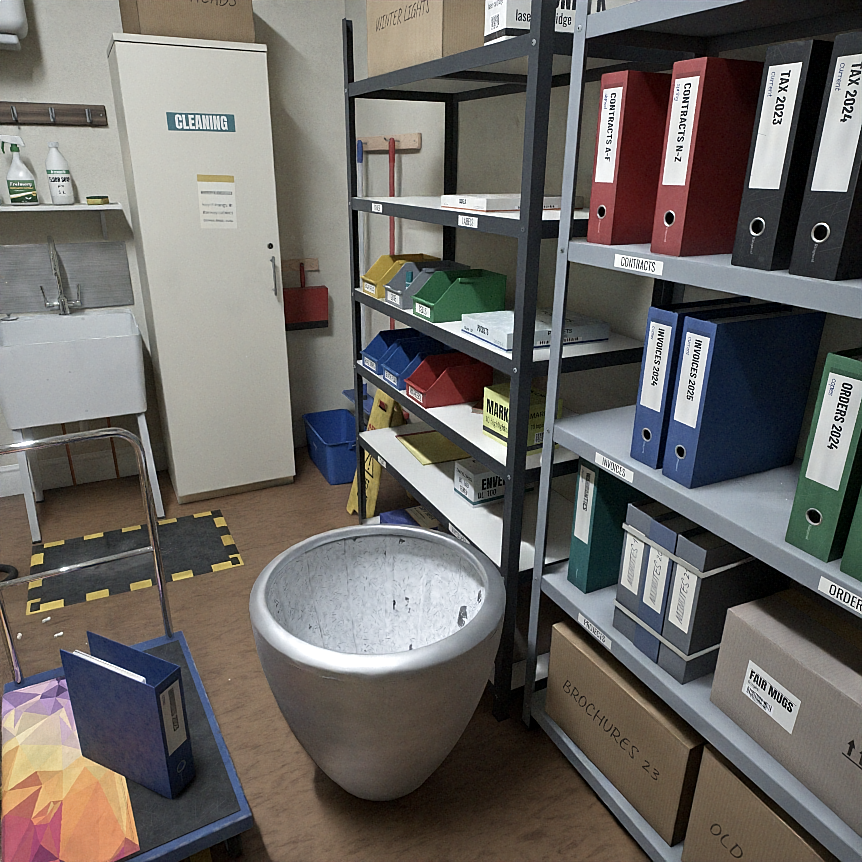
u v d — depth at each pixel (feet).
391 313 7.332
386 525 6.063
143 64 8.360
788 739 3.897
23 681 6.166
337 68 10.897
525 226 4.867
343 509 10.485
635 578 4.840
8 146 9.375
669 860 4.877
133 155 8.635
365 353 8.289
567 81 6.243
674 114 3.885
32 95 9.304
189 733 5.105
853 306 3.057
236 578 8.725
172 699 4.864
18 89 9.217
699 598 4.334
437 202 7.022
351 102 7.607
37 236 9.873
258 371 10.286
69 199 9.479
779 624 4.046
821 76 3.210
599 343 5.820
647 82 4.260
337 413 12.452
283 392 10.572
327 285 12.016
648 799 5.092
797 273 3.355
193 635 7.669
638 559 4.779
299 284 11.791
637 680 5.229
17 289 9.960
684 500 4.168
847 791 3.584
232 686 6.926
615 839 5.382
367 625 6.363
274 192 9.530
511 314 6.121
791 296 3.321
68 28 9.234
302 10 10.403
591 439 5.006
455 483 7.302
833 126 3.088
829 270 3.209
